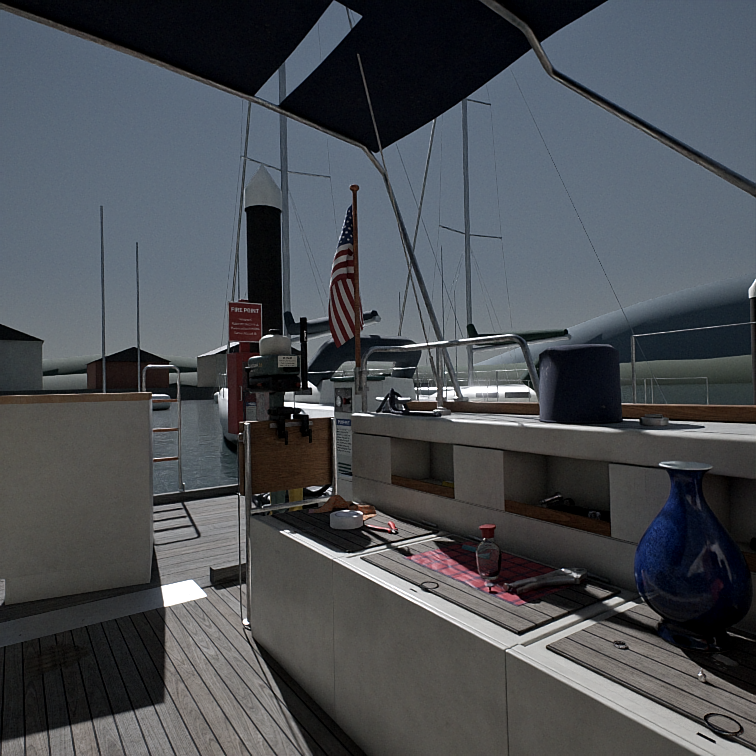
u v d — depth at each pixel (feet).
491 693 3.294
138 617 7.288
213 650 6.312
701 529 3.162
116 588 8.381
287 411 7.676
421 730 3.864
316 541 5.577
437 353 7.205
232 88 6.617
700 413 4.770
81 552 8.241
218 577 8.460
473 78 6.068
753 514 4.034
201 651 6.296
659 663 3.025
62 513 8.161
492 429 5.313
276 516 6.622
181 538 11.085
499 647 3.239
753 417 4.450
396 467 6.814
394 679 4.135
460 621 3.592
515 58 5.738
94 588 8.294
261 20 5.417
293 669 5.638
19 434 7.985
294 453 7.531
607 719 2.654
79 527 8.240
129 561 8.483
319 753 4.511
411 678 3.957
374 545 5.339
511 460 5.268
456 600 3.934
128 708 5.225
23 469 7.991
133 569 8.502
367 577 4.452
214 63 6.200
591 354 4.714
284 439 7.451
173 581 8.611
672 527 3.236
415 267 7.581
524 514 4.987
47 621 7.228
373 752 4.384
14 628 7.050
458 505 5.730
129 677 5.781
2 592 8.372
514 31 5.388
